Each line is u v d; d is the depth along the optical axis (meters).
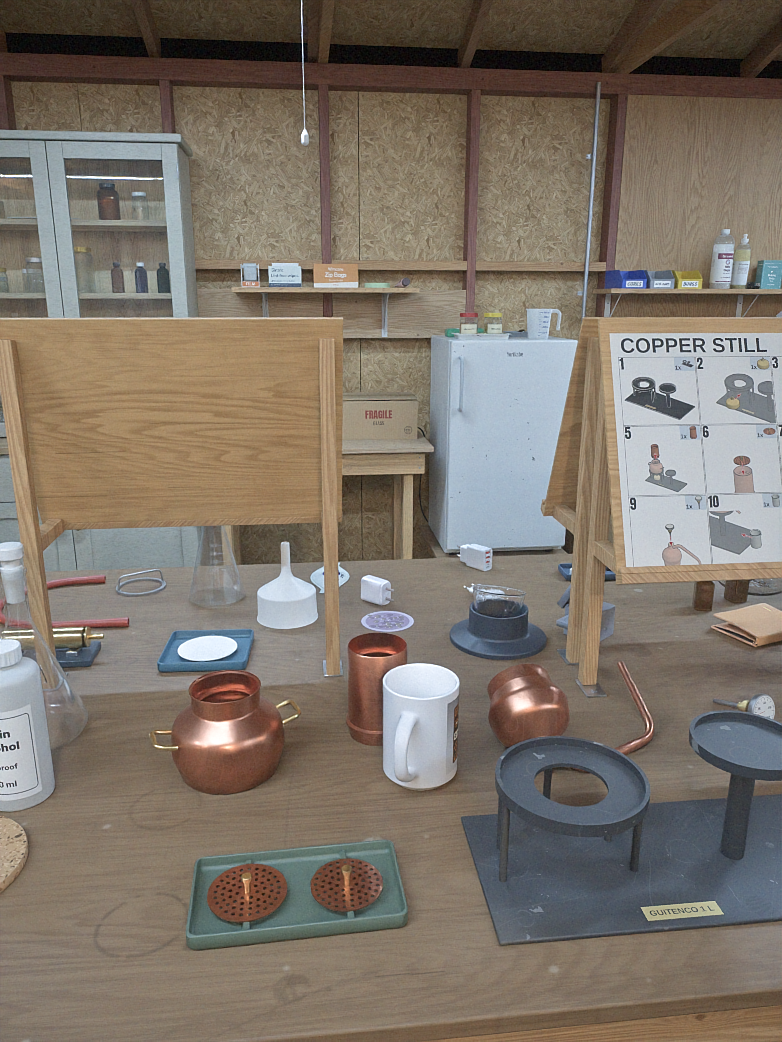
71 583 1.491
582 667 1.102
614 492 0.949
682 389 0.972
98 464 1.100
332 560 1.085
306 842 0.786
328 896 0.699
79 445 1.078
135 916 0.691
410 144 3.220
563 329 3.499
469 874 0.743
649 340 0.975
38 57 2.915
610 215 3.300
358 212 3.270
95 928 0.678
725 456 0.968
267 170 3.188
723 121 3.246
